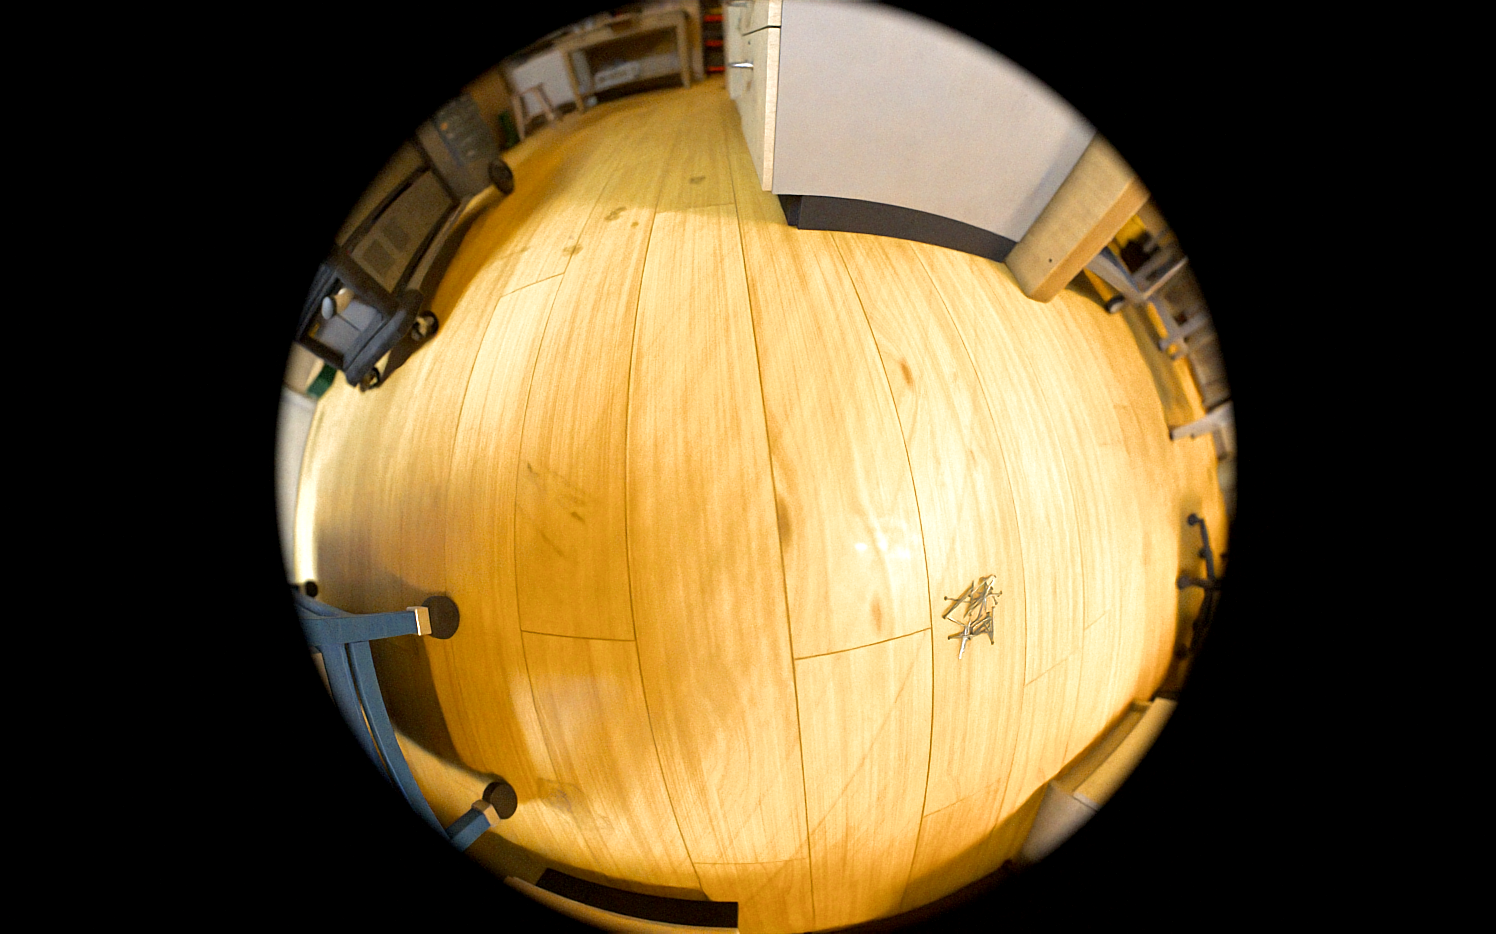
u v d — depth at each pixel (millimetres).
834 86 199
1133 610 292
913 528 349
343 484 341
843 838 226
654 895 165
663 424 380
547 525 344
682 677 302
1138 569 316
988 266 501
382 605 282
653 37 724
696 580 333
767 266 457
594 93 1115
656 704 291
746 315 426
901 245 493
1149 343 540
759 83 229
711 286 443
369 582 290
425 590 305
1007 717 270
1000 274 497
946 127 228
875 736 280
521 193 629
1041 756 234
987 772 242
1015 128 173
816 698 297
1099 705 243
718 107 852
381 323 290
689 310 429
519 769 237
